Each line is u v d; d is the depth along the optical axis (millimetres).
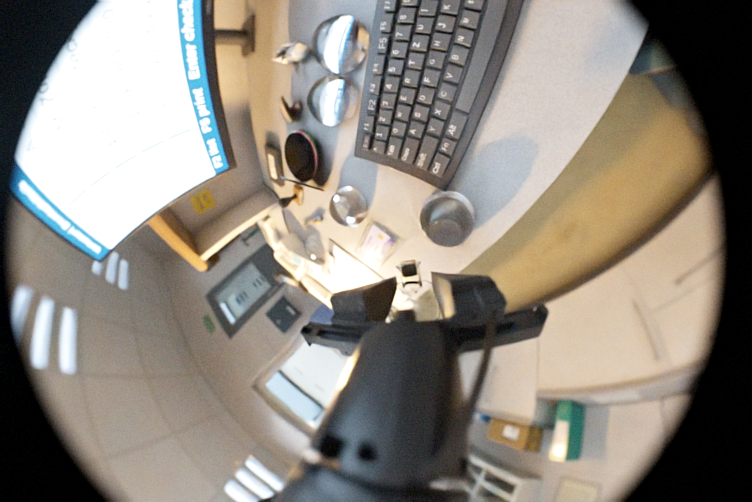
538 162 78
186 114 77
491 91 64
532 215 517
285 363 1472
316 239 470
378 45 70
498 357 724
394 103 112
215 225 355
